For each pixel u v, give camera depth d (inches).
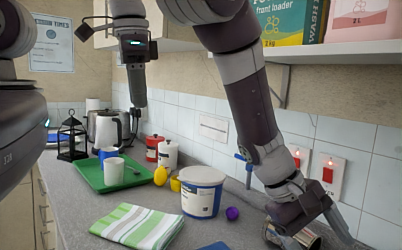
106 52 83.88
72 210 33.54
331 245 28.29
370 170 25.32
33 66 73.04
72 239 27.88
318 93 29.16
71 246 26.78
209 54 29.46
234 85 14.35
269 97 15.33
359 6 19.76
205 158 46.90
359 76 25.66
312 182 17.40
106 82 85.59
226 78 14.39
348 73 26.47
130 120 74.95
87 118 64.27
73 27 77.18
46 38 73.61
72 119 50.75
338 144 27.65
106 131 54.76
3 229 56.15
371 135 25.06
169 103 56.20
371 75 24.81
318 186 17.26
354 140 26.34
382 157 24.43
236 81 14.13
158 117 60.74
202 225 31.83
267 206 17.98
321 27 25.70
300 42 24.47
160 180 40.89
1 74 17.25
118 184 39.14
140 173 46.52
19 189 56.53
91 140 63.48
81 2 77.20
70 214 32.60
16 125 9.88
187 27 34.26
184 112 51.60
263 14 27.77
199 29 12.86
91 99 78.21
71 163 49.95
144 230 29.05
